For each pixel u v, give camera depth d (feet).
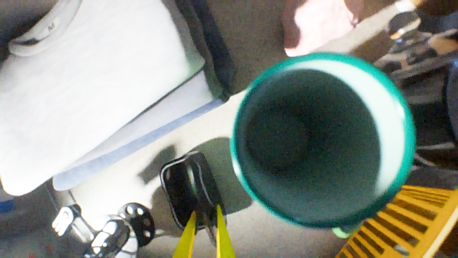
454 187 0.477
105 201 0.704
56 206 0.697
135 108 0.367
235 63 0.617
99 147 0.487
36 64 0.453
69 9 0.441
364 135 0.296
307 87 0.347
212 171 0.623
